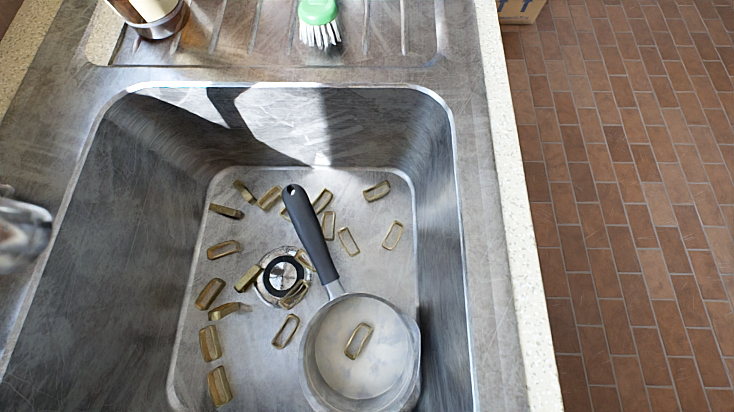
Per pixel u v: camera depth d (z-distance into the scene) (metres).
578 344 1.013
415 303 0.375
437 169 0.309
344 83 0.280
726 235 1.133
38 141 0.262
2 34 0.306
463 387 0.215
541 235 1.140
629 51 1.437
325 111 0.317
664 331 1.024
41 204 0.242
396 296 0.379
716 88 1.359
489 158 0.250
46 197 0.244
